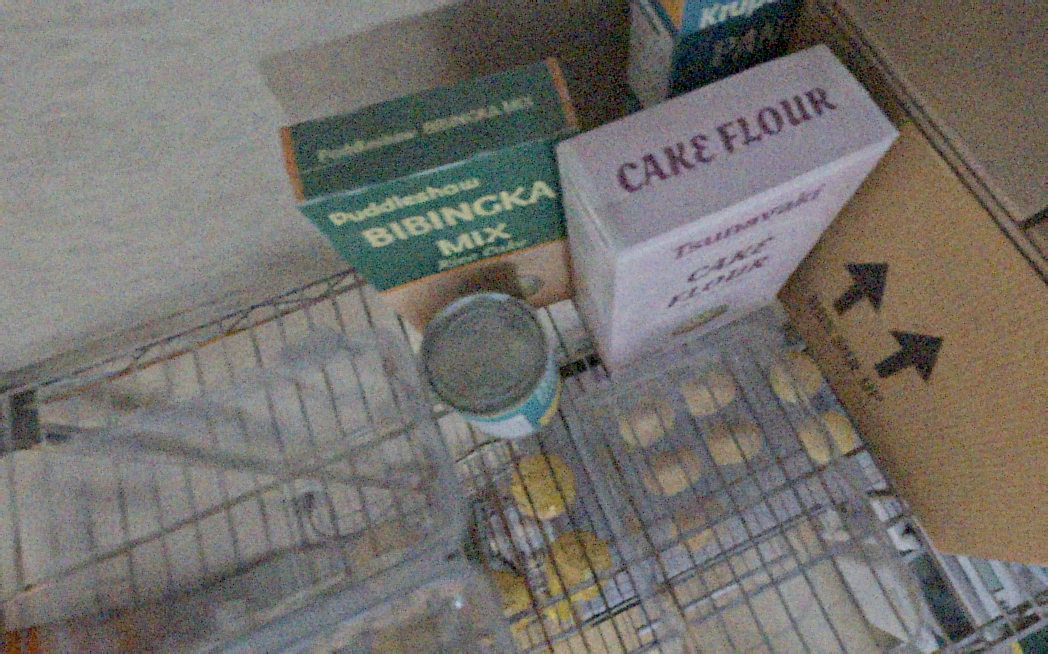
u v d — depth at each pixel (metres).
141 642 0.345
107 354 0.438
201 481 0.772
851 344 0.350
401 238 0.276
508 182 0.262
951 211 0.233
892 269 0.284
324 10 0.271
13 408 0.418
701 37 0.269
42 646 1.089
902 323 0.295
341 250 0.268
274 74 0.289
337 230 0.253
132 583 0.355
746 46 0.291
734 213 0.227
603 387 0.931
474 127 0.243
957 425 0.289
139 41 0.251
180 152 0.307
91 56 0.249
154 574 1.131
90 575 0.951
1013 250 0.214
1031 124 0.219
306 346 0.558
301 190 0.233
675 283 0.276
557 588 0.669
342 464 0.991
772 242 0.287
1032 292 0.214
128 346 0.440
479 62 0.337
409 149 0.239
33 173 0.285
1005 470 0.270
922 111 0.227
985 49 0.232
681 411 0.918
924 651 1.527
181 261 0.381
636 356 0.375
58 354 0.415
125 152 0.294
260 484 0.895
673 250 0.233
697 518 0.694
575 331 0.874
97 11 0.235
